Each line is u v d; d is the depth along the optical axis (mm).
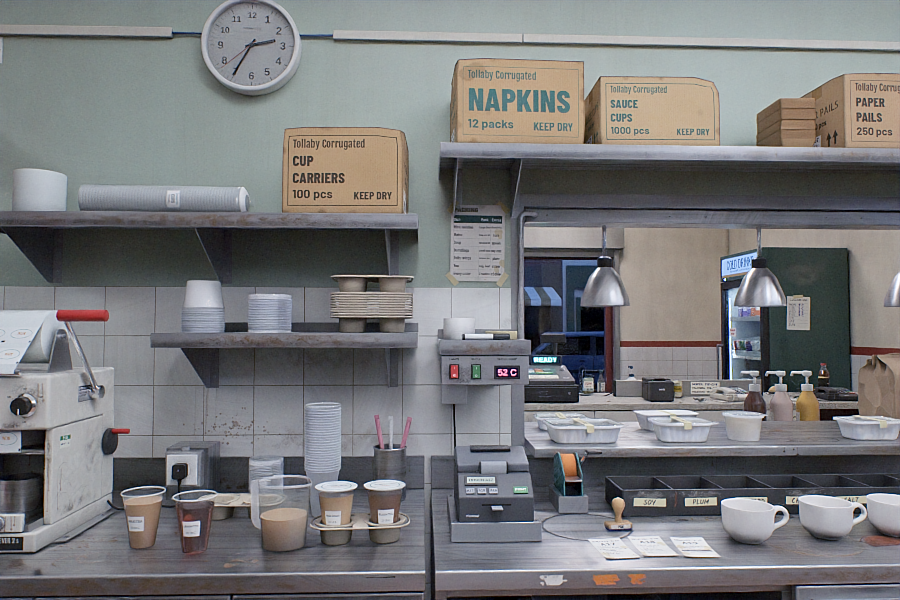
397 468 1862
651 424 2183
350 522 1539
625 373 6609
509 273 2069
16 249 2009
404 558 1406
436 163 2073
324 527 1476
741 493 1728
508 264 2070
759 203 2109
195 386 2015
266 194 2047
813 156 1835
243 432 2016
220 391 2018
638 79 1842
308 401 2028
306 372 2031
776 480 1891
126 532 1580
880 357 2262
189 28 2058
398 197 1779
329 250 2048
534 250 6579
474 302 2061
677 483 1879
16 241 1825
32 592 1299
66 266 2013
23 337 1539
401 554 1430
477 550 1457
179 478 1808
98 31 2029
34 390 1480
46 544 1472
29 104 2028
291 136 1785
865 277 4621
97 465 1703
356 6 2082
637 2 2121
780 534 1569
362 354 2040
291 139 1784
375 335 1746
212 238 1925
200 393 2015
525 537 1515
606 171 2095
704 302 6671
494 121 1812
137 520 1453
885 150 1845
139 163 2035
